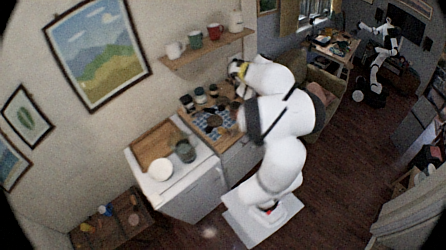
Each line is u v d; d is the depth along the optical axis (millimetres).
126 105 940
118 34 688
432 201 362
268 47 1673
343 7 2690
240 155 1258
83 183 890
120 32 691
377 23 2254
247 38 1359
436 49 1218
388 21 1316
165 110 1190
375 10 2116
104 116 855
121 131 994
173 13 846
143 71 910
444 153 915
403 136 1418
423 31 1327
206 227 1358
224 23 1140
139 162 963
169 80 1087
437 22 895
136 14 703
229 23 1059
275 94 399
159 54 936
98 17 561
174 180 884
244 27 1162
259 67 491
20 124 398
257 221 768
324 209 1327
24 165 444
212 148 1065
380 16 1983
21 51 300
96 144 882
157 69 980
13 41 231
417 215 467
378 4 1971
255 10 1237
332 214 1269
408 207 640
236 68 668
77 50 562
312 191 1487
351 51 1952
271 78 407
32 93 436
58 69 524
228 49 1312
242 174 1564
